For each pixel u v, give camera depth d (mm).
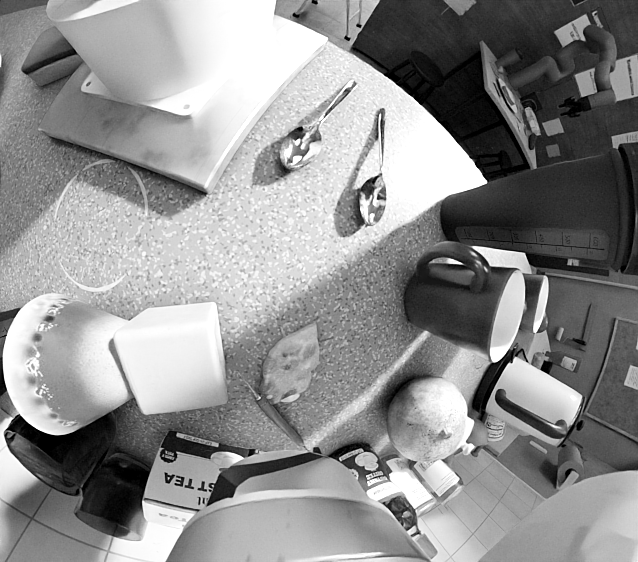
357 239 157
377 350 187
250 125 107
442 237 189
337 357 174
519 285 112
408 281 183
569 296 831
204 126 91
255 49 79
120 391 67
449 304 130
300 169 132
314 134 122
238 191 122
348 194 147
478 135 1091
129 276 107
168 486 83
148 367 72
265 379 150
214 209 120
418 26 467
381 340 186
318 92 120
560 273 933
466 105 571
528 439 529
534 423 159
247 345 146
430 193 174
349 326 171
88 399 52
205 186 102
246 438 162
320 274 153
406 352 202
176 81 64
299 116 122
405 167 159
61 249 79
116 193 91
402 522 99
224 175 117
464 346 124
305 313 156
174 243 115
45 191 61
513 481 263
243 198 125
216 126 94
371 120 139
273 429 169
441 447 135
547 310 1004
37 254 68
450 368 246
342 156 139
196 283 126
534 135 516
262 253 137
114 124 66
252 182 124
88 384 53
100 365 60
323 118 115
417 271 158
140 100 65
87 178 78
